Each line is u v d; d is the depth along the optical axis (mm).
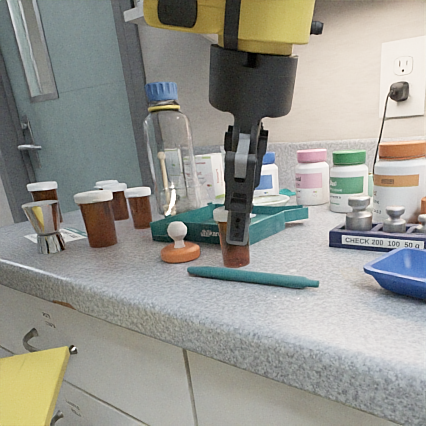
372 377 253
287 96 348
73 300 449
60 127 1589
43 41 1463
